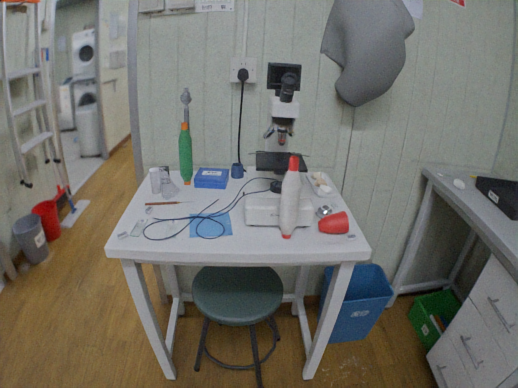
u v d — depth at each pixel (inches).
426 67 35.96
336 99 38.35
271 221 28.76
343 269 29.18
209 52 34.17
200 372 42.66
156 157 40.73
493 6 29.17
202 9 30.99
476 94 37.89
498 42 32.68
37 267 57.91
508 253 23.45
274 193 30.39
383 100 38.58
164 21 31.36
